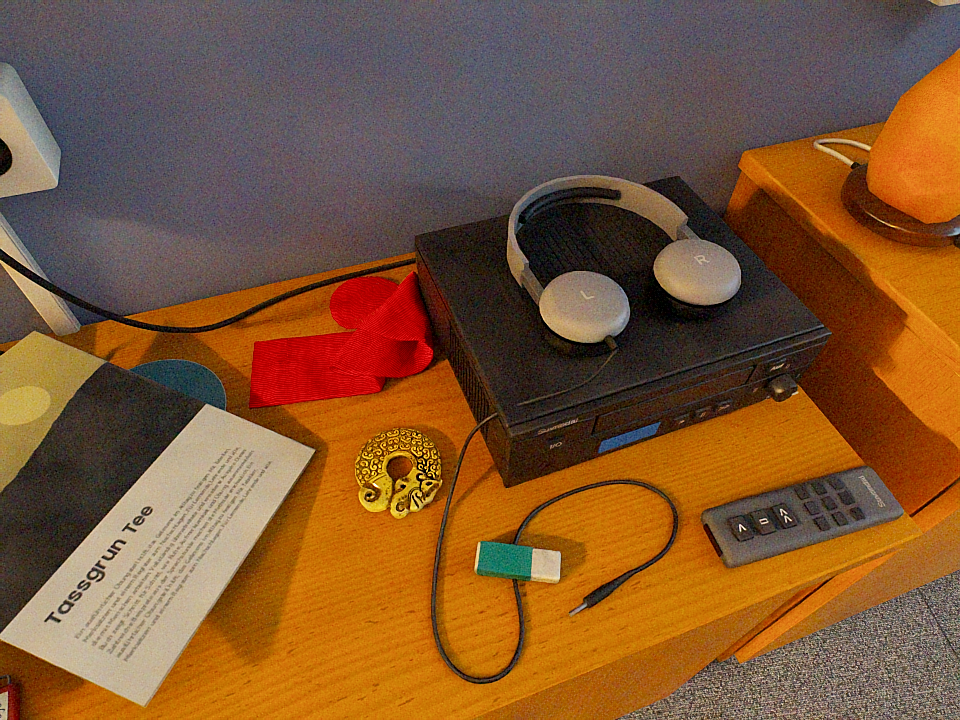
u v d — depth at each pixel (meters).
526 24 0.517
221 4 0.431
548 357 0.458
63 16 0.405
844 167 0.697
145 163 0.494
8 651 0.404
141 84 0.451
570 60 0.556
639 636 0.417
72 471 0.444
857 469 0.485
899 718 1.065
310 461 0.496
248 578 0.437
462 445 0.508
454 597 0.431
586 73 0.571
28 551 0.403
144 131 0.476
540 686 0.397
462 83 0.537
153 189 0.512
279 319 0.591
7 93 0.395
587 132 0.622
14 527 0.411
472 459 0.500
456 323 0.480
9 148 0.414
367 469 0.484
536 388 0.440
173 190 0.519
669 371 0.452
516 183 0.639
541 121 0.593
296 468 0.482
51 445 0.454
